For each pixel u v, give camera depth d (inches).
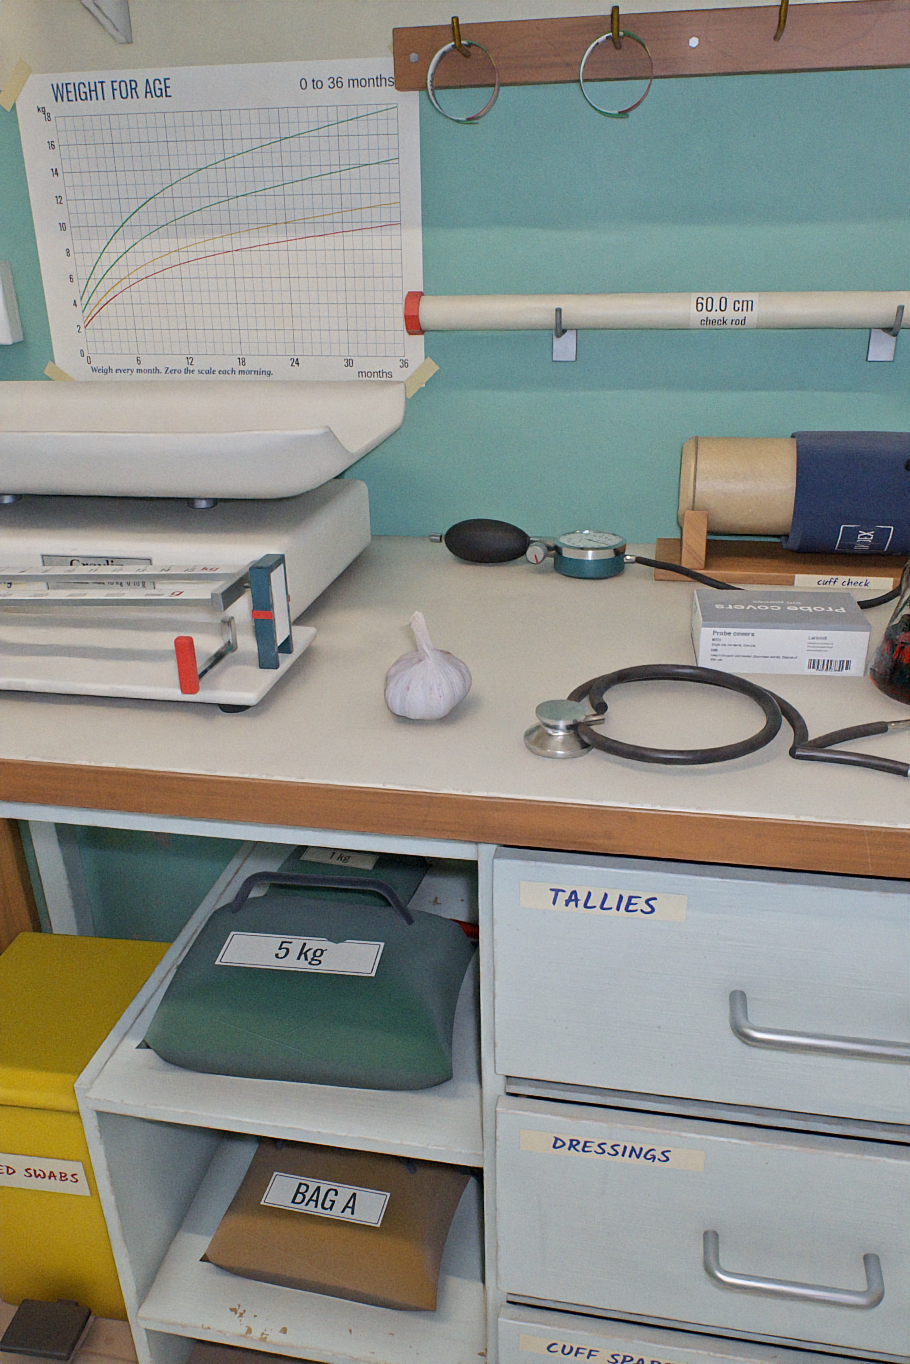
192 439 30.38
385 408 39.01
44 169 41.75
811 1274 28.99
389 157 39.10
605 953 25.96
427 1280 37.34
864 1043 23.84
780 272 38.13
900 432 36.69
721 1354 31.09
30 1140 40.49
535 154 38.14
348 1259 37.65
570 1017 26.98
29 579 31.31
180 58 39.16
